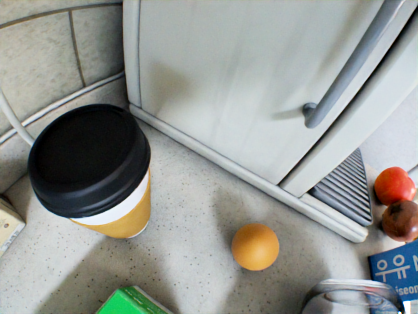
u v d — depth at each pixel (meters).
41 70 0.099
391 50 0.066
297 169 0.157
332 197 0.197
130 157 0.064
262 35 0.094
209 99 0.148
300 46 0.089
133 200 0.077
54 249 0.097
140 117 0.215
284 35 0.089
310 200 0.178
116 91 0.200
